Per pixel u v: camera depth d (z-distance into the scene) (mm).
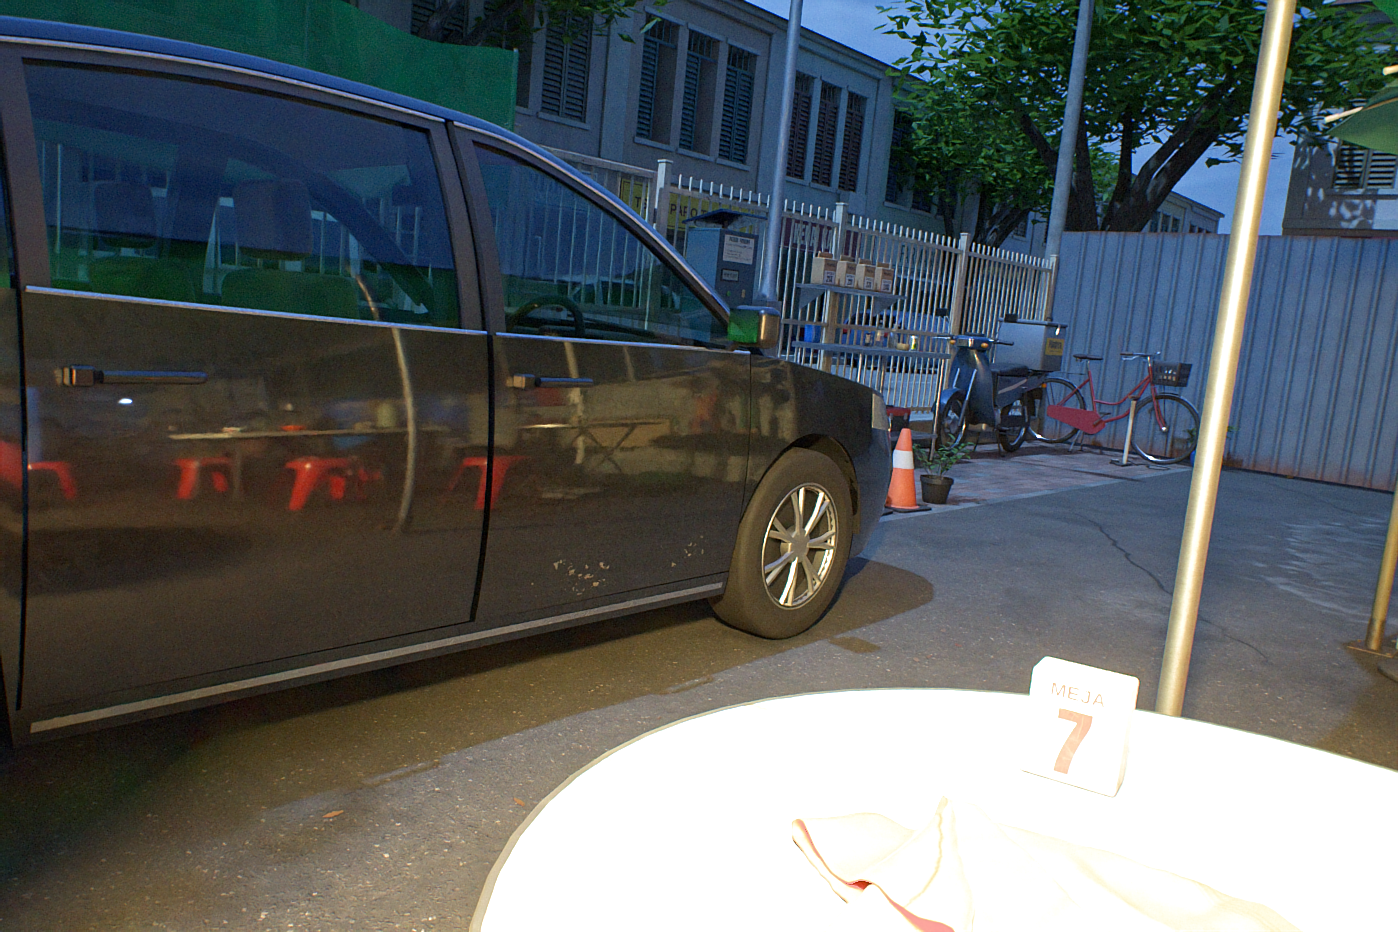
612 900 558
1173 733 880
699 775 717
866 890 559
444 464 2365
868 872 578
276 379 2053
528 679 2963
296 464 2097
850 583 4396
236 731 2459
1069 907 553
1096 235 11055
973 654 3577
